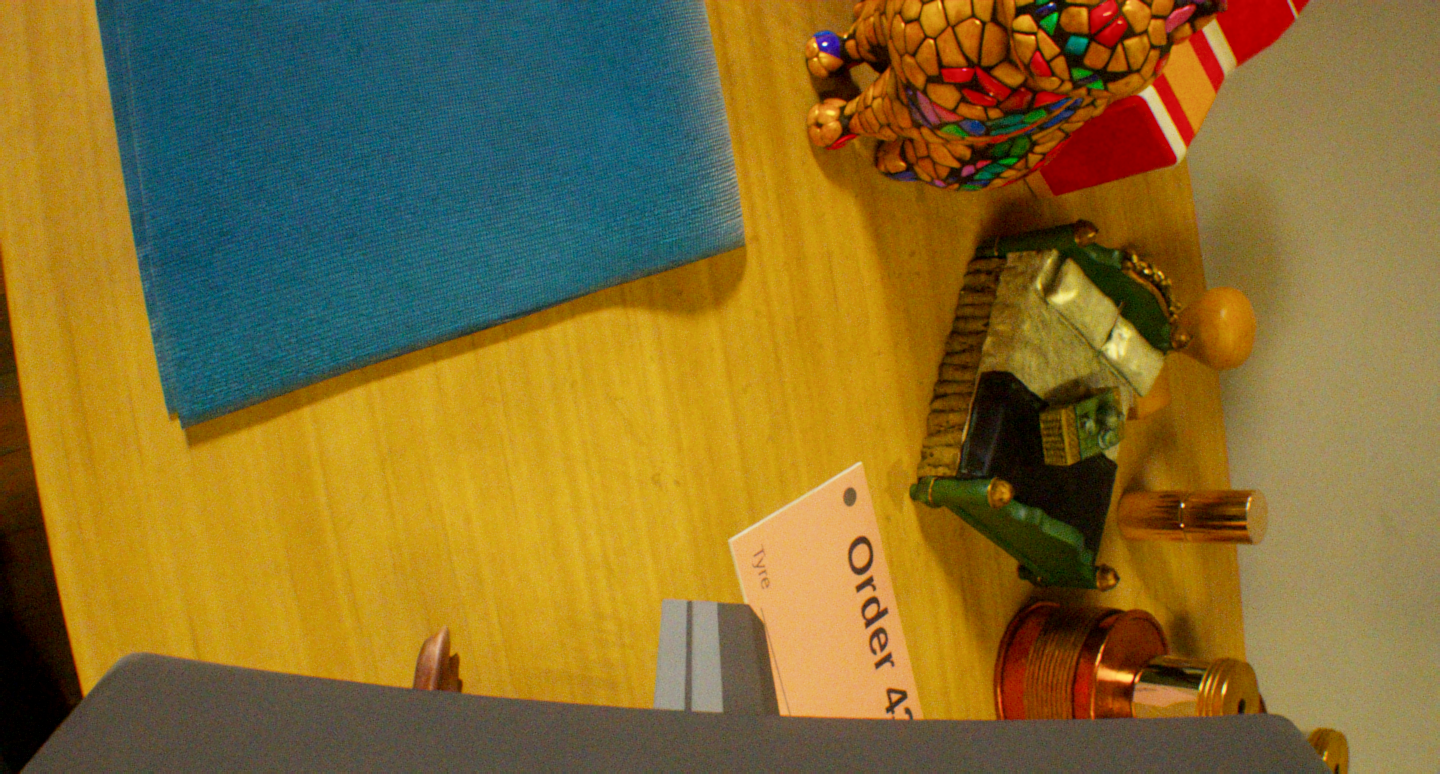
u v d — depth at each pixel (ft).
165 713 0.232
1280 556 1.930
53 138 0.948
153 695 0.238
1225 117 1.876
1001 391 1.440
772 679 0.405
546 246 1.219
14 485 3.173
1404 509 1.699
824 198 1.450
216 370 1.018
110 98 0.980
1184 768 0.243
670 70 1.262
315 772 0.221
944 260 1.561
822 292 1.442
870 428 1.476
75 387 0.957
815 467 1.426
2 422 3.158
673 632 0.427
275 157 1.054
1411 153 1.587
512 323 1.213
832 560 1.426
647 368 1.302
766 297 1.395
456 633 1.164
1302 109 1.743
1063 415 1.422
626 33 1.245
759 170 1.397
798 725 0.258
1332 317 1.767
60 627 3.237
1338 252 1.736
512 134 1.200
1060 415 1.425
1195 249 1.908
